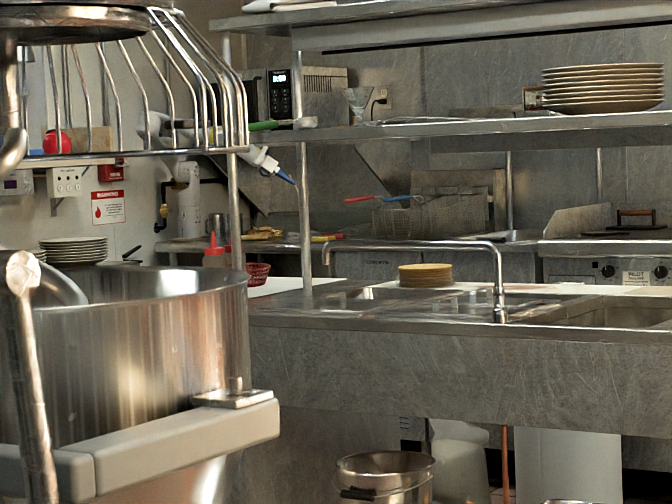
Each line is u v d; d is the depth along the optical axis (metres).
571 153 5.622
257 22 3.278
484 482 4.731
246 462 3.377
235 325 1.038
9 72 1.076
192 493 1.005
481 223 5.667
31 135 5.491
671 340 2.736
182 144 6.132
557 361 2.880
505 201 5.749
